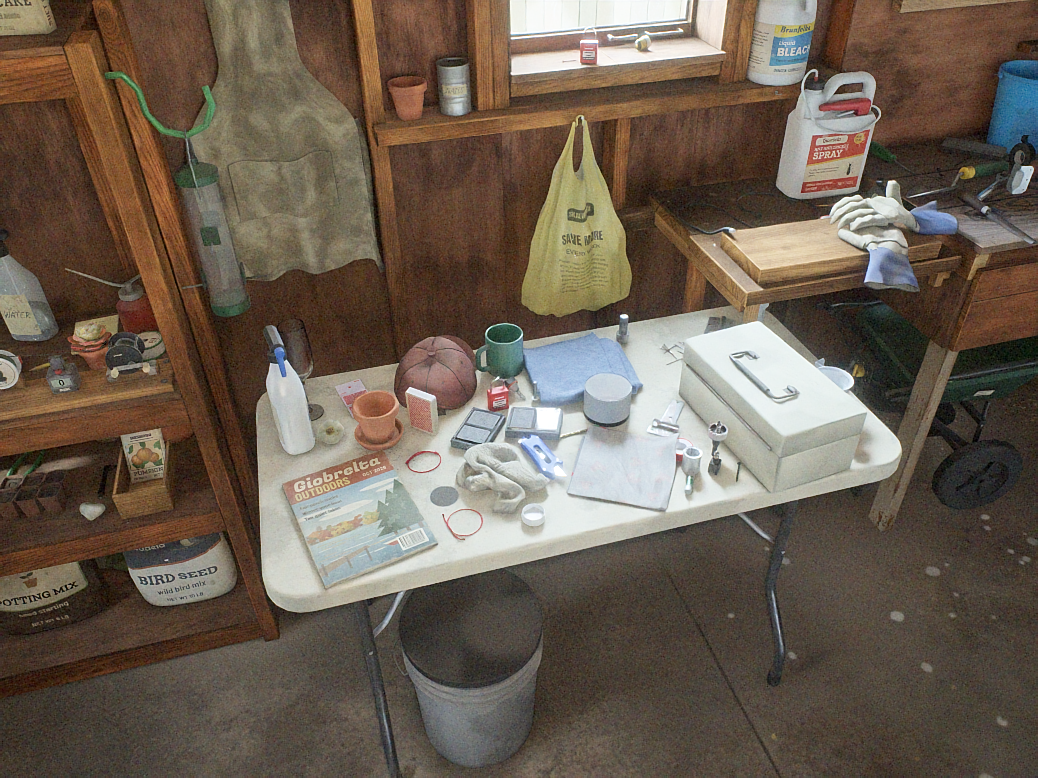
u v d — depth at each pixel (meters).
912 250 1.794
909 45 2.092
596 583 2.237
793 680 1.986
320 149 1.922
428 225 2.128
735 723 1.899
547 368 1.765
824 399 1.461
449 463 1.548
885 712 1.913
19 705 1.976
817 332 2.745
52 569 1.934
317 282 2.138
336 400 1.713
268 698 1.977
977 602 2.158
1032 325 1.972
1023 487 2.497
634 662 2.035
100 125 1.289
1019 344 2.324
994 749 1.836
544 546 1.389
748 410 1.467
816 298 2.653
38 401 1.569
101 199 1.784
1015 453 2.299
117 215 1.813
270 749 1.873
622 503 1.453
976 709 1.914
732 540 2.350
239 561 1.914
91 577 2.005
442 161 2.037
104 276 1.975
